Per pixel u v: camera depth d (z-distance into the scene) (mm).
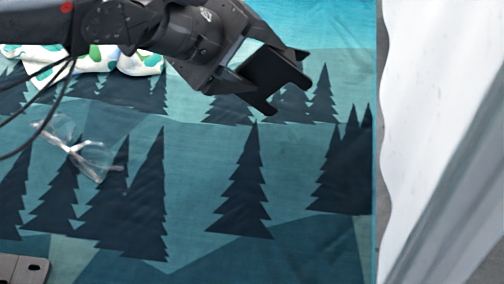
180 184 837
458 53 591
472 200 399
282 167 861
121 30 565
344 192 844
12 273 741
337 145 888
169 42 624
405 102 752
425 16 729
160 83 936
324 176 857
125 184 832
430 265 481
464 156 382
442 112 585
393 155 811
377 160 1931
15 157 847
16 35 502
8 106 896
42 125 533
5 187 819
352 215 824
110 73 942
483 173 362
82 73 939
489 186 377
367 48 1003
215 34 671
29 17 498
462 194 382
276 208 824
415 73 714
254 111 915
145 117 898
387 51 2204
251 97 810
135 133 881
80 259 767
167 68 954
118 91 923
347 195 841
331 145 888
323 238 802
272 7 1045
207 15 665
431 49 661
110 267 763
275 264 777
